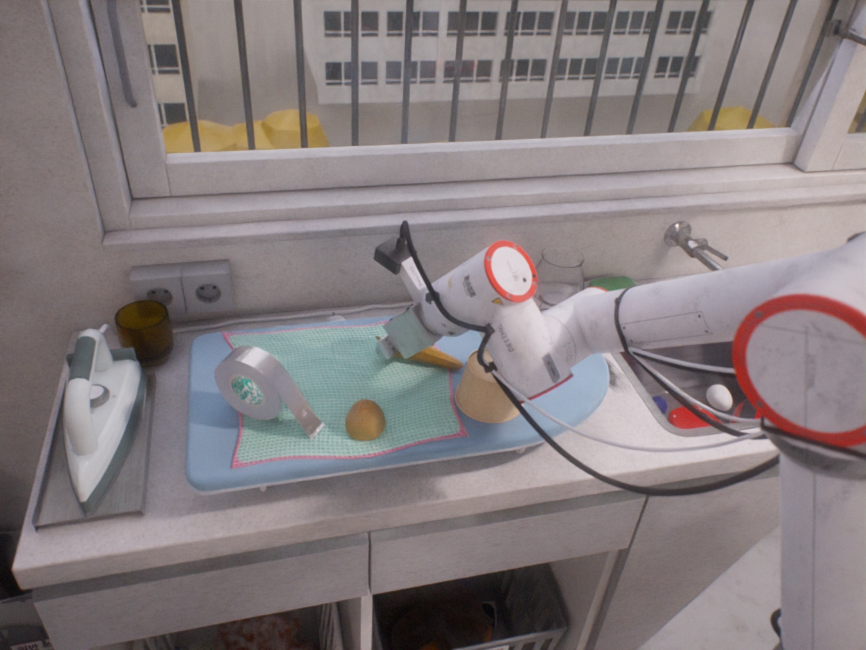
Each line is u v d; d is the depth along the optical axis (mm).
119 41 1003
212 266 1169
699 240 1349
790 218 1436
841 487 545
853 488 541
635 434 1086
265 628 1476
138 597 945
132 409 1004
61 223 1087
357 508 945
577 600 1351
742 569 1023
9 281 1123
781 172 1428
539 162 1321
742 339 542
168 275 1141
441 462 1017
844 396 499
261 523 917
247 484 890
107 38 1031
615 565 1229
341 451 922
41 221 1078
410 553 1032
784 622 648
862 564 564
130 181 1161
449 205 1265
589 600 1297
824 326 491
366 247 1240
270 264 1215
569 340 878
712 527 1190
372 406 945
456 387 1035
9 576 1464
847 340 483
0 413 1264
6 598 1394
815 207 1435
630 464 1036
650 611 1315
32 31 929
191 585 956
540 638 1363
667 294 792
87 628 957
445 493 973
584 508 1070
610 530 1122
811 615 606
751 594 992
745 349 543
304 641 1521
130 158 1139
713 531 1199
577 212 1290
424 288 969
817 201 1410
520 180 1330
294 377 1029
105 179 1094
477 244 1292
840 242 1510
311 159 1212
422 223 1225
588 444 1063
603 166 1359
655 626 1356
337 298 1289
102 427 938
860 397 491
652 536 1163
